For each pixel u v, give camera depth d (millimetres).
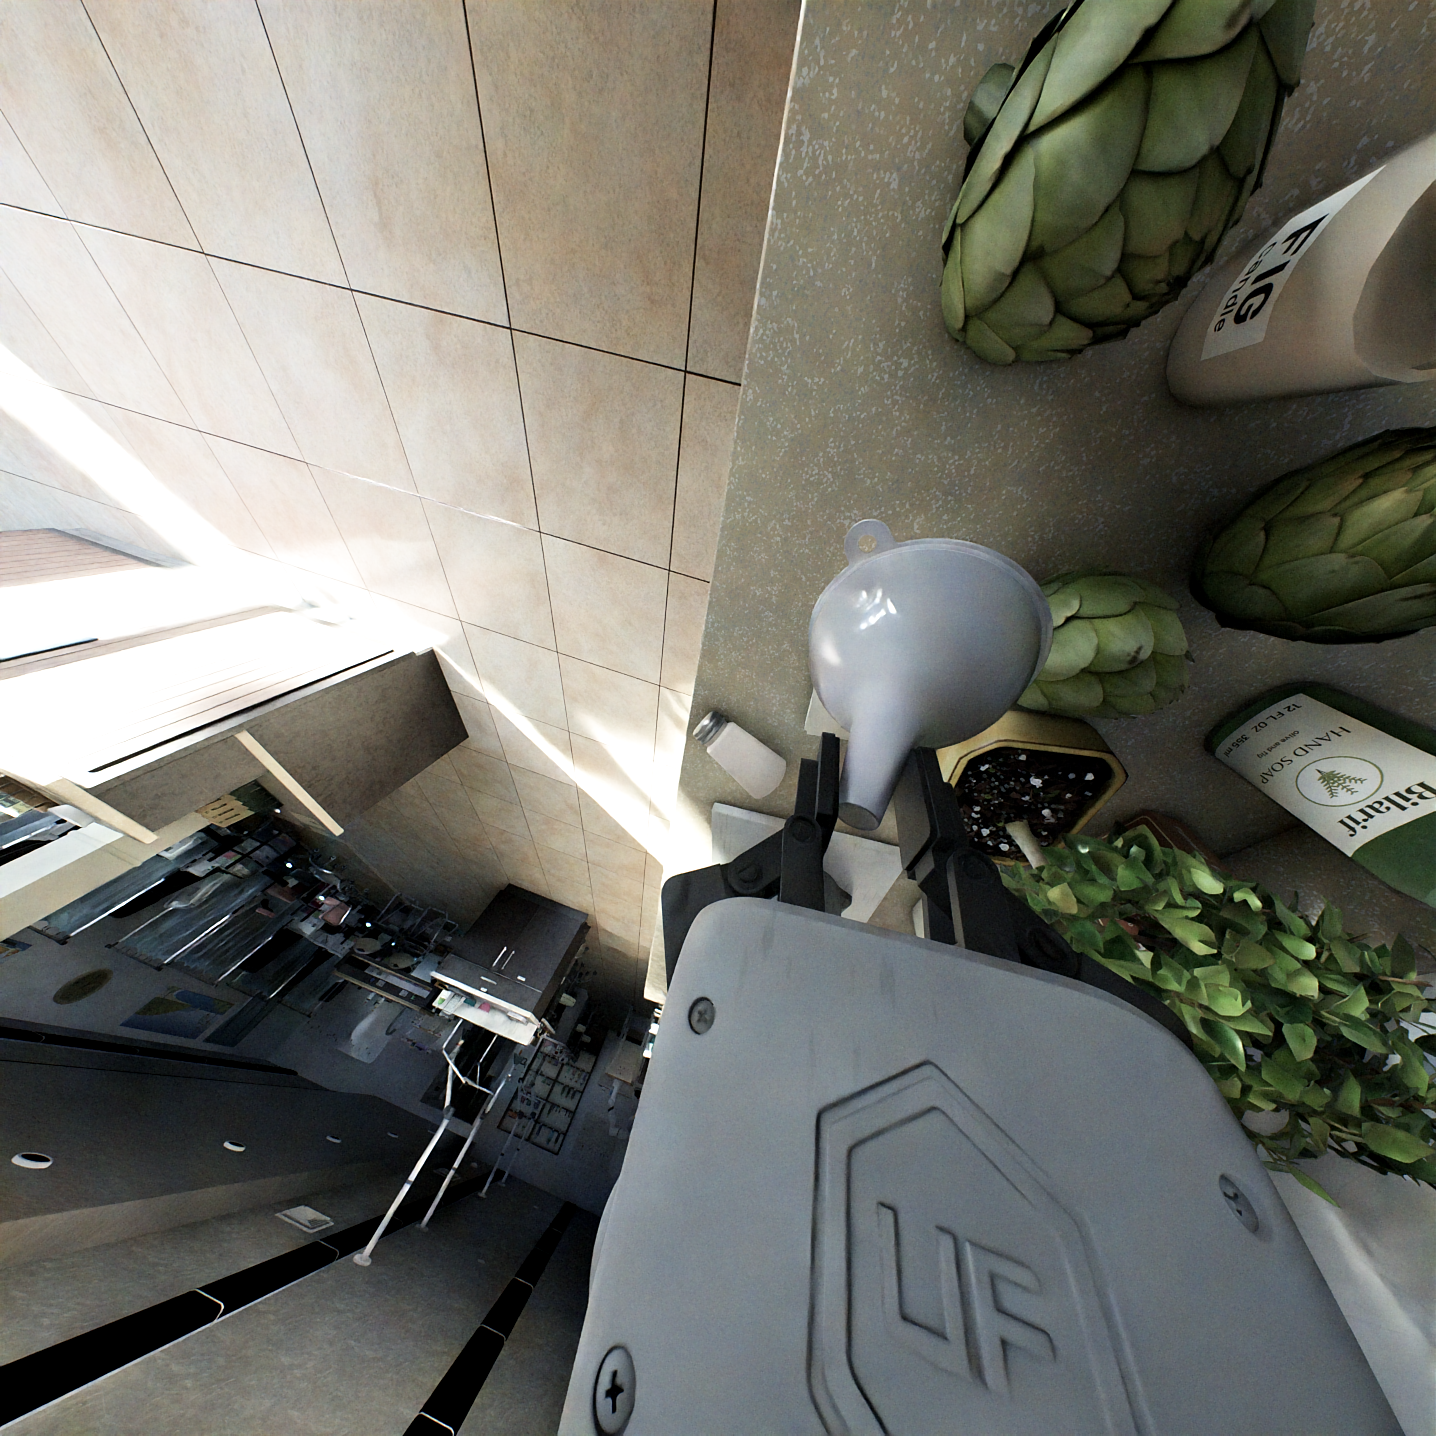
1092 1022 61
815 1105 55
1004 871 236
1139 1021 61
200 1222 2422
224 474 1491
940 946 72
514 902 3588
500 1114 7130
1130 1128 52
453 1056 3581
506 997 3018
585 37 655
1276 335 129
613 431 1021
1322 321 116
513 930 3401
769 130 662
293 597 1859
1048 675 194
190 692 1257
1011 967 68
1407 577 137
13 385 1505
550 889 3553
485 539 1346
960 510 228
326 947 6489
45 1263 1761
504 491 1214
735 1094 56
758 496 253
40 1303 1594
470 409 1087
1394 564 136
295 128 825
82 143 947
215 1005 5953
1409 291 114
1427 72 123
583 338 914
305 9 720
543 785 2346
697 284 804
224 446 1406
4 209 1097
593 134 718
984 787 275
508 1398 2130
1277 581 160
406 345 1030
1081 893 178
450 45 699
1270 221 146
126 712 1149
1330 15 122
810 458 232
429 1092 7294
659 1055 62
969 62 143
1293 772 218
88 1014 4680
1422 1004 128
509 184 789
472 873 3922
